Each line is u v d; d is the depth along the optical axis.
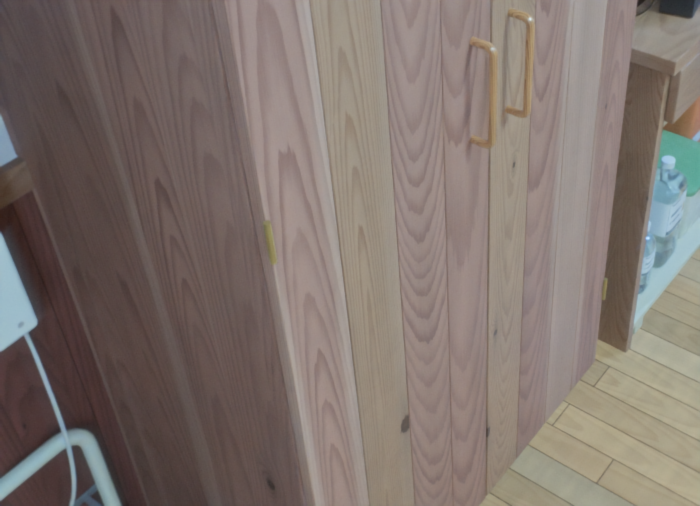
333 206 1.241
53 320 1.609
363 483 1.609
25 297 1.213
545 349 2.066
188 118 1.116
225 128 1.082
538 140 1.653
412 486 1.774
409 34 1.234
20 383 1.606
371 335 1.445
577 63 1.662
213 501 1.755
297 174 1.157
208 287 1.317
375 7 1.158
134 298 1.478
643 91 1.990
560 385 2.234
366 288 1.383
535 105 1.594
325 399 1.407
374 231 1.342
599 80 1.766
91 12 1.114
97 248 1.458
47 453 1.560
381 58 1.205
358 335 1.414
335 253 1.285
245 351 1.356
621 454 2.236
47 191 1.450
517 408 2.063
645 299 2.511
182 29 1.028
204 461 1.676
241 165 1.107
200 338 1.419
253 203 1.136
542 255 1.859
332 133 1.182
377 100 1.231
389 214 1.357
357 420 1.510
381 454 1.622
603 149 1.904
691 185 2.555
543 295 1.941
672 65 1.902
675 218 2.499
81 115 1.261
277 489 1.554
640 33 1.972
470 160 1.487
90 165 1.323
